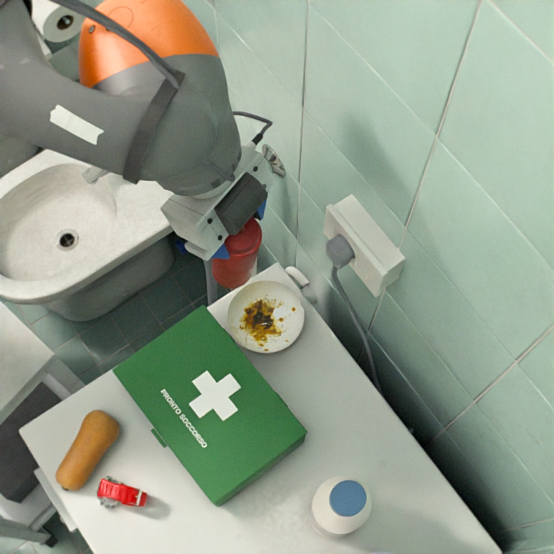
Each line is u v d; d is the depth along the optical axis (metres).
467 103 0.647
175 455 1.108
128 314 2.167
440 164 0.753
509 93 0.585
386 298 1.123
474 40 0.584
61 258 1.930
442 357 1.057
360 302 1.242
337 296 1.337
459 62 0.623
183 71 0.658
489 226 0.738
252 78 1.074
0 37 0.605
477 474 1.217
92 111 0.629
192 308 2.173
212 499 1.083
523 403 0.901
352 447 1.189
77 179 1.943
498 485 1.154
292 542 1.136
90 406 1.214
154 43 0.654
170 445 1.112
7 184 1.858
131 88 0.648
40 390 1.761
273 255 1.570
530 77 0.550
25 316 2.166
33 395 1.757
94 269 1.774
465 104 0.651
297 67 0.917
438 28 0.617
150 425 1.203
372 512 1.151
